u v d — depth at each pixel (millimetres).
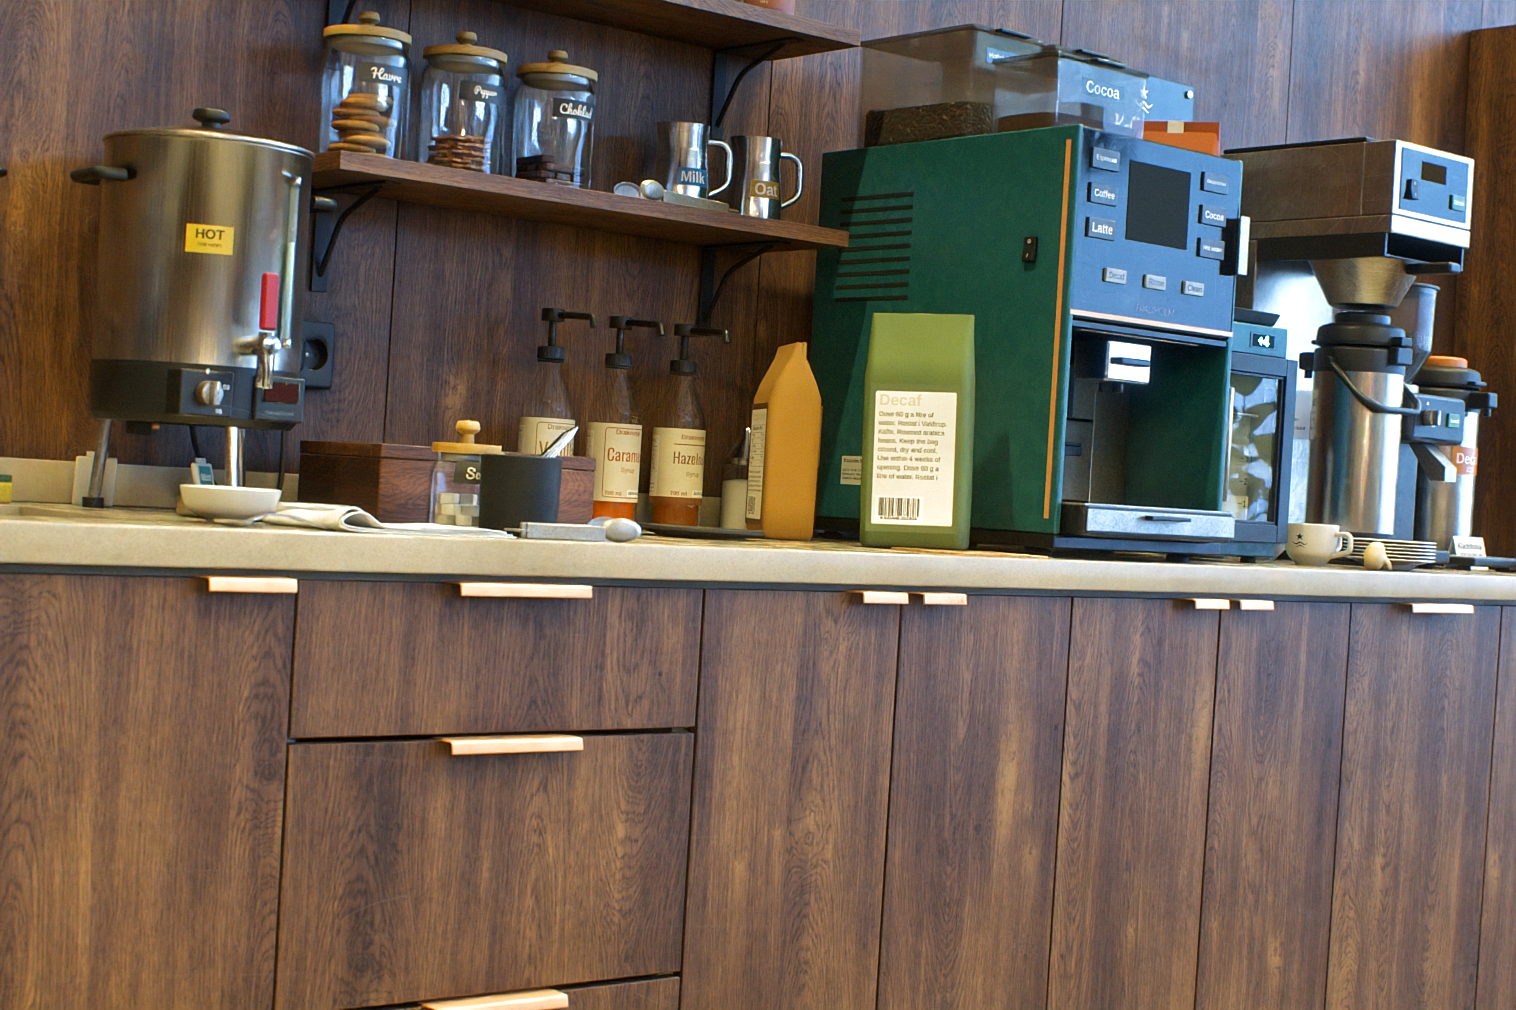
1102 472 3200
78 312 2623
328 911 2191
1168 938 3018
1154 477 3190
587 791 2386
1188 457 3145
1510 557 4323
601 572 2362
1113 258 2940
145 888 2066
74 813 2018
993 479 2978
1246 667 3099
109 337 2451
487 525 2391
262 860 2142
